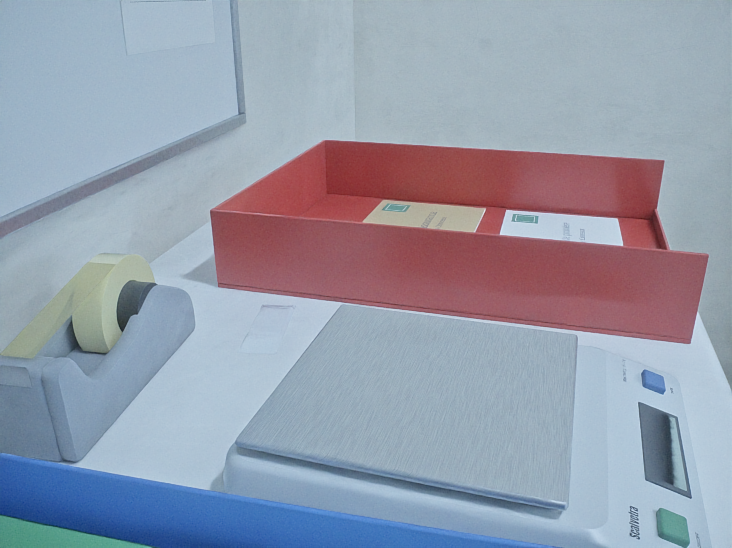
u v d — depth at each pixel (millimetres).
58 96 436
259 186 582
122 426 366
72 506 267
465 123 1136
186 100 597
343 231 483
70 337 398
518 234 624
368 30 1115
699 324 473
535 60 1070
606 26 1025
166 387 402
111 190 518
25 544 244
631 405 339
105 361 366
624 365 374
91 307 383
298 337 458
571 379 338
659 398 353
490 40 1075
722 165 1061
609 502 270
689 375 409
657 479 291
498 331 386
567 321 462
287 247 502
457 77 1110
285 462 294
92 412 344
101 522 267
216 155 684
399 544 234
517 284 462
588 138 1096
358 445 292
